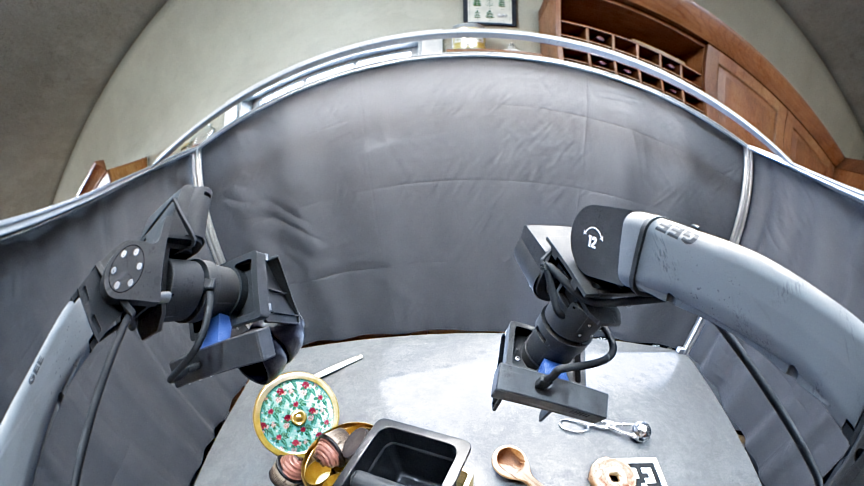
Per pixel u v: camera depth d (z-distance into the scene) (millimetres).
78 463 55
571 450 545
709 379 673
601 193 411
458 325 750
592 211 151
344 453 429
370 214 469
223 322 200
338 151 317
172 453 461
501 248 554
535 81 159
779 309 70
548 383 261
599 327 244
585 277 197
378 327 747
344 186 401
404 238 531
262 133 181
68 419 146
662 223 107
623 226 129
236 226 400
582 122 258
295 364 715
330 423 541
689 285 113
